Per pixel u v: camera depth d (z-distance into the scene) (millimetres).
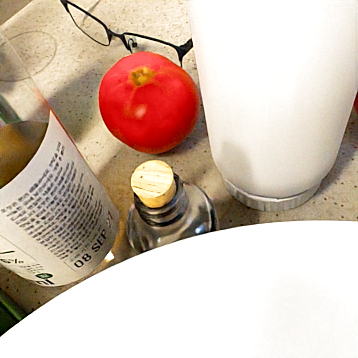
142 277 128
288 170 184
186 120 233
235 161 191
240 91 146
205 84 164
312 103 146
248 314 118
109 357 119
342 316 113
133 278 128
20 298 232
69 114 302
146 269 129
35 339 124
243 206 238
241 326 117
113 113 231
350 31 122
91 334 122
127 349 119
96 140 284
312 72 132
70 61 333
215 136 191
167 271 128
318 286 118
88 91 311
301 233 126
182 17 337
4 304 209
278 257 124
